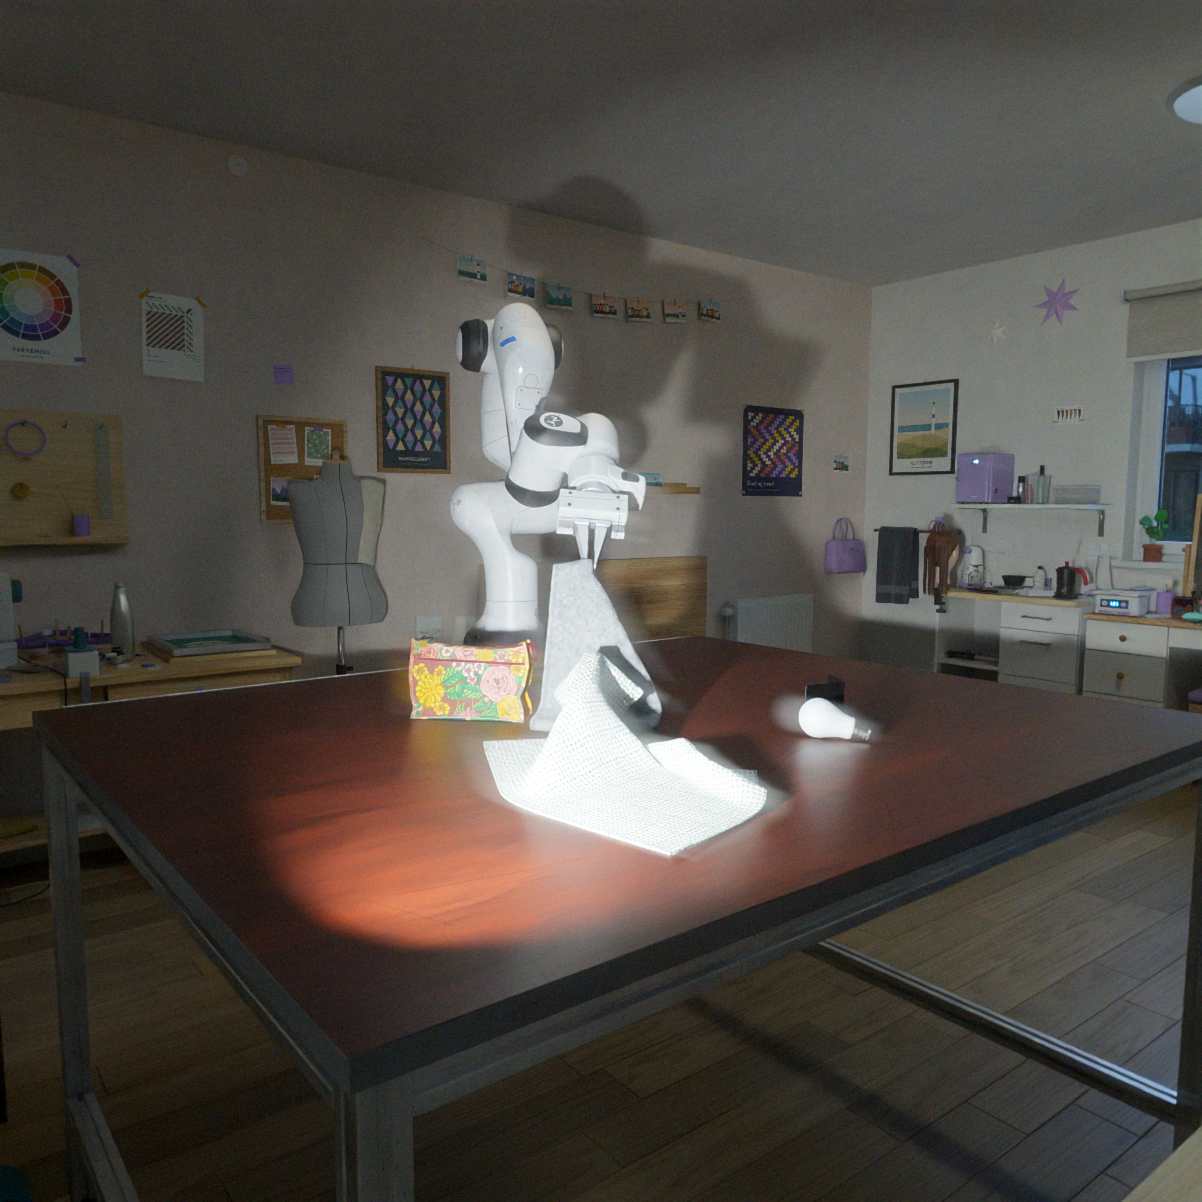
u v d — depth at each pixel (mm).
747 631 5335
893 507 5854
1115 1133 1930
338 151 3635
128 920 2895
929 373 5601
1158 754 1375
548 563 4527
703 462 5144
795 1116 1980
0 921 2885
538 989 708
